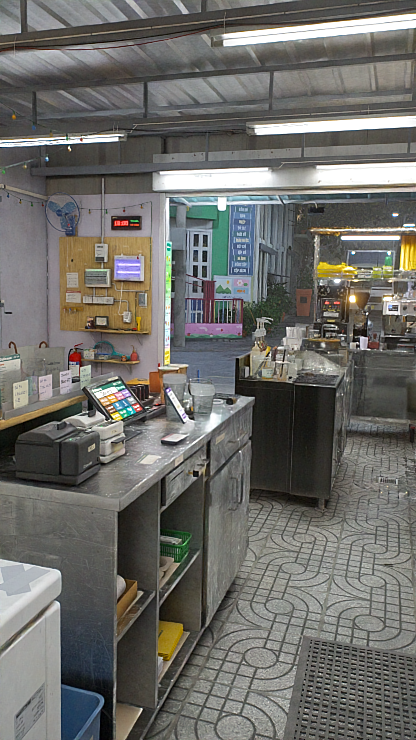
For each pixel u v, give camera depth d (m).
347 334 6.059
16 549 1.591
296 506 3.986
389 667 2.294
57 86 4.664
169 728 1.959
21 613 1.092
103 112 5.396
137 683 1.887
